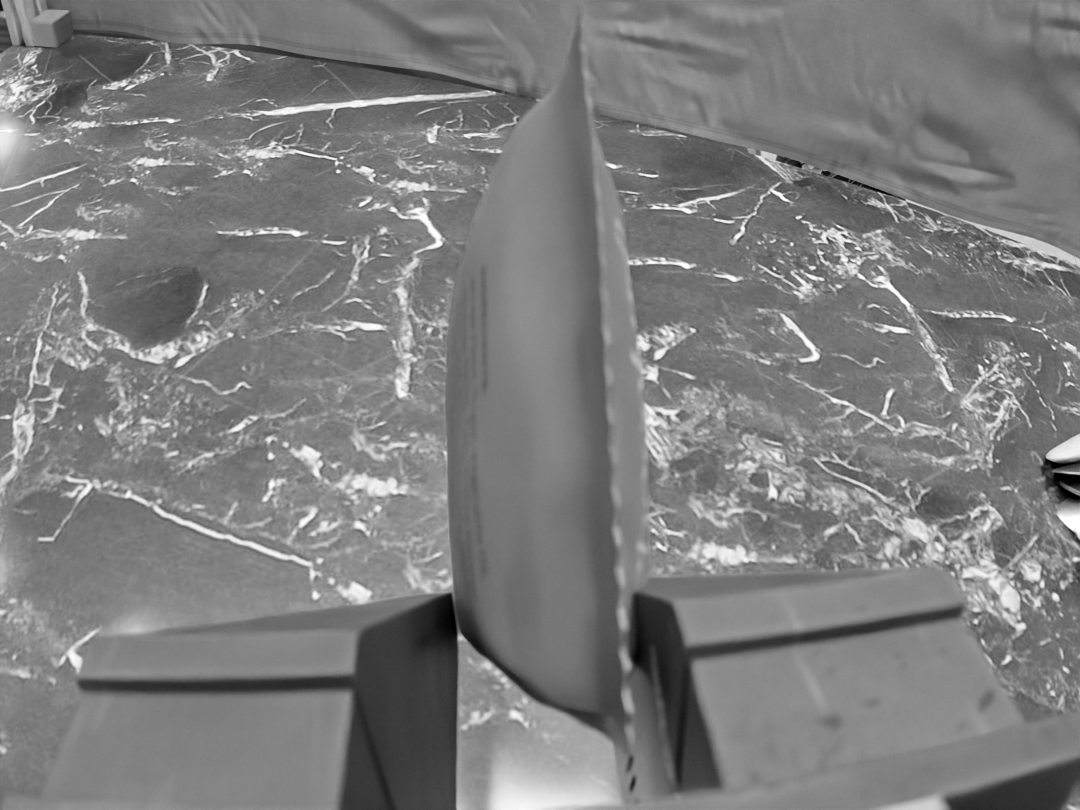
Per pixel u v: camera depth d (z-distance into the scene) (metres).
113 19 0.639
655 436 0.407
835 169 0.581
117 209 0.483
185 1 0.601
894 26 0.484
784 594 0.067
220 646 0.066
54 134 0.536
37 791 0.266
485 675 0.322
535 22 0.556
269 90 0.585
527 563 0.093
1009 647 0.346
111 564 0.333
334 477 0.374
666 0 0.519
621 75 0.569
